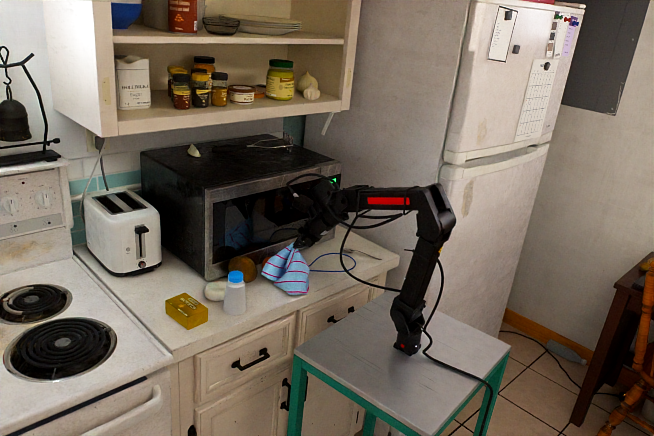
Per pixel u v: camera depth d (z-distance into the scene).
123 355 1.188
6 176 1.370
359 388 1.223
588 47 2.475
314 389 1.751
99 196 1.557
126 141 1.638
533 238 2.892
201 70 1.500
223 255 1.492
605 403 2.538
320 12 1.785
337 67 1.782
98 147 1.558
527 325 3.012
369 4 1.744
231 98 1.562
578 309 2.790
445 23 1.556
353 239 1.861
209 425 1.433
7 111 1.300
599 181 2.578
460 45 1.539
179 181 1.481
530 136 1.892
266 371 1.558
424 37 1.618
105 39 1.172
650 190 2.422
